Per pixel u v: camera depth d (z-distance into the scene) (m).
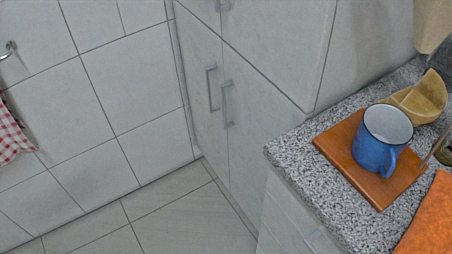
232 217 1.355
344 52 0.486
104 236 1.311
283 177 0.513
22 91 0.842
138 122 1.196
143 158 1.351
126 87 1.058
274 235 0.757
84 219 1.370
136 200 1.434
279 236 0.725
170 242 1.288
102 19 0.849
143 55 1.011
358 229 0.415
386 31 0.521
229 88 0.824
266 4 0.513
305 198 0.472
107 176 1.299
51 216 1.264
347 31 0.452
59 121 0.989
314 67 0.476
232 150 1.028
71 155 1.113
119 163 1.288
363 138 0.440
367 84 0.620
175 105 1.246
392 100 0.518
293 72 0.534
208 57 0.861
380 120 0.482
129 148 1.263
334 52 0.470
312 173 0.486
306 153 0.513
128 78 1.038
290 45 0.507
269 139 0.739
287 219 0.632
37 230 1.270
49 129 0.985
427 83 0.493
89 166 1.202
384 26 0.505
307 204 0.474
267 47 0.573
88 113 1.038
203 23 0.792
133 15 0.896
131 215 1.382
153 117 1.223
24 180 1.056
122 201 1.433
